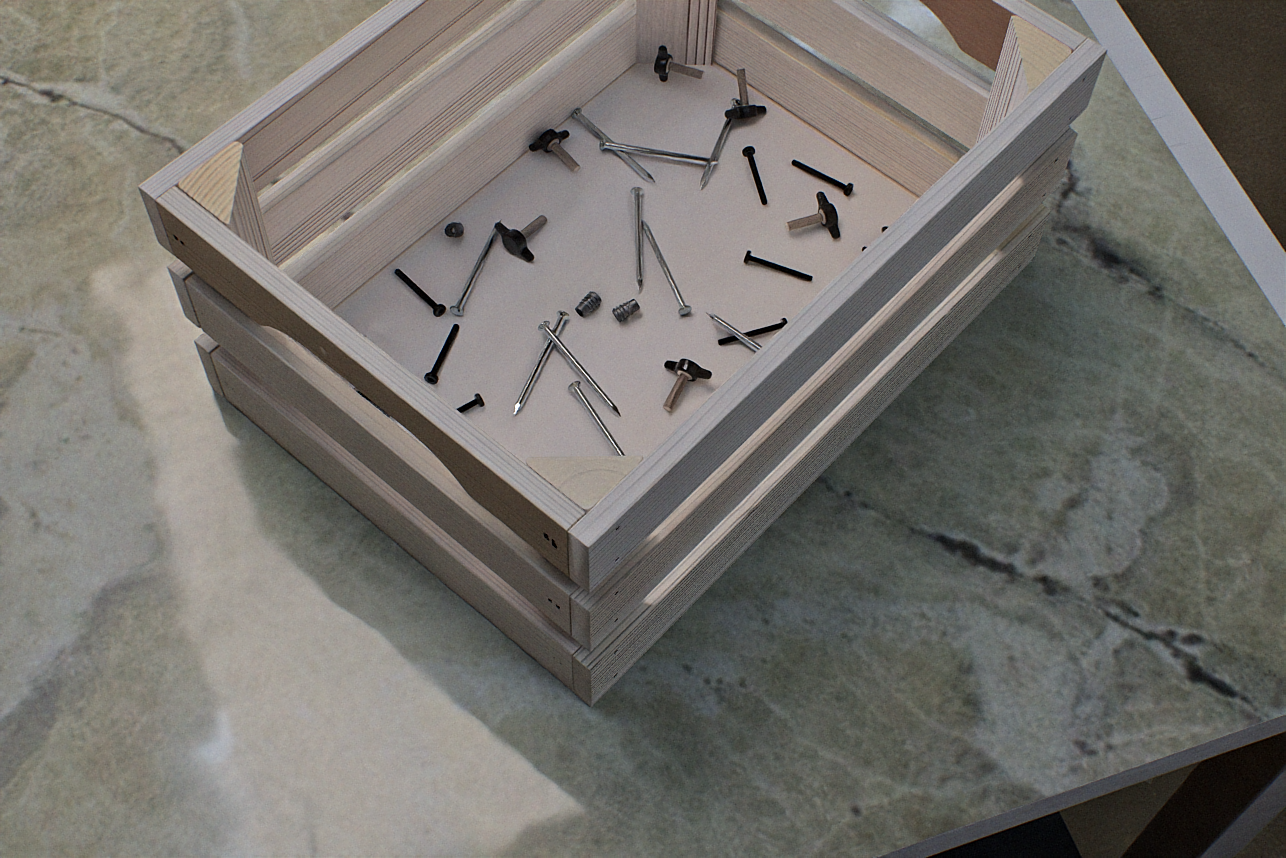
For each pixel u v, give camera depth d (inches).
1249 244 43.40
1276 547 38.91
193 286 36.01
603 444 39.65
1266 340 41.78
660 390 40.43
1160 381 41.10
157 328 41.15
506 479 30.85
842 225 43.03
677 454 31.20
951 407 40.58
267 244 37.09
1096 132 44.99
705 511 34.27
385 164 39.36
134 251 42.28
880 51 40.73
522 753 36.00
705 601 37.88
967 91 39.59
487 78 40.48
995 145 35.06
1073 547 38.78
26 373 40.42
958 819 35.52
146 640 37.07
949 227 35.42
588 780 35.74
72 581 37.74
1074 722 36.66
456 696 36.60
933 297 37.74
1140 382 41.07
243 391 38.61
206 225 33.54
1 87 44.82
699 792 35.67
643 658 37.15
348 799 35.40
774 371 32.25
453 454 31.78
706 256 42.44
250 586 37.78
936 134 42.16
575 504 30.63
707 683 36.90
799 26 42.17
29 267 41.95
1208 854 49.95
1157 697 37.00
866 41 40.84
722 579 38.16
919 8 47.07
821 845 35.17
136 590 37.67
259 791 35.44
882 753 36.20
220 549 38.22
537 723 36.34
